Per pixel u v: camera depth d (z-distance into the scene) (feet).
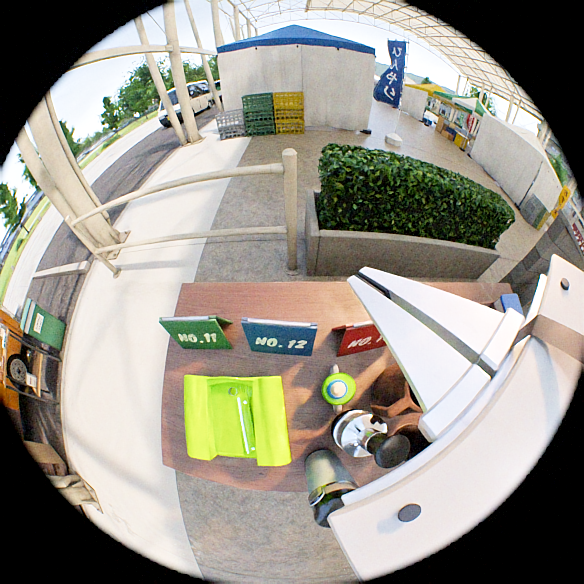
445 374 0.166
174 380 1.446
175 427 1.220
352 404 1.327
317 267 4.275
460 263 3.779
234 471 1.045
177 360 1.541
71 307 4.403
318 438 1.203
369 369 1.461
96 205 4.288
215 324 1.305
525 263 2.252
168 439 1.147
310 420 1.286
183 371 1.492
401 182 2.513
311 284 1.881
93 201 4.083
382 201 3.007
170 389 1.400
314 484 0.629
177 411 1.301
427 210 2.939
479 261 3.589
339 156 2.470
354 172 2.475
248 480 1.002
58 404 2.309
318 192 4.080
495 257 3.310
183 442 1.152
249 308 1.783
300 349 1.466
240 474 1.032
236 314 1.757
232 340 1.638
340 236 3.413
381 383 1.167
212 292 1.877
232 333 1.670
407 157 2.755
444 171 2.694
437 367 0.181
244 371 1.504
